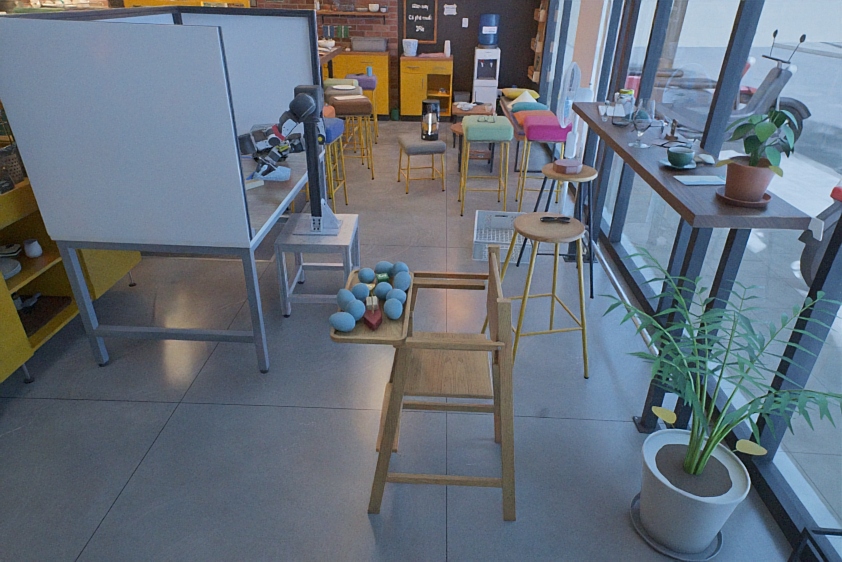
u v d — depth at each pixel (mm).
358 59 7398
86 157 2231
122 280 3548
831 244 1781
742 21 2386
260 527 1960
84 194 2307
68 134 2191
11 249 2747
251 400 2547
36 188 2307
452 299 3393
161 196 2291
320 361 2815
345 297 1738
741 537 1963
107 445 2298
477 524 1981
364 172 5672
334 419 2442
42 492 2092
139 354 2852
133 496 2075
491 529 1964
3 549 1891
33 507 2035
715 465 1878
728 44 2464
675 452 1925
